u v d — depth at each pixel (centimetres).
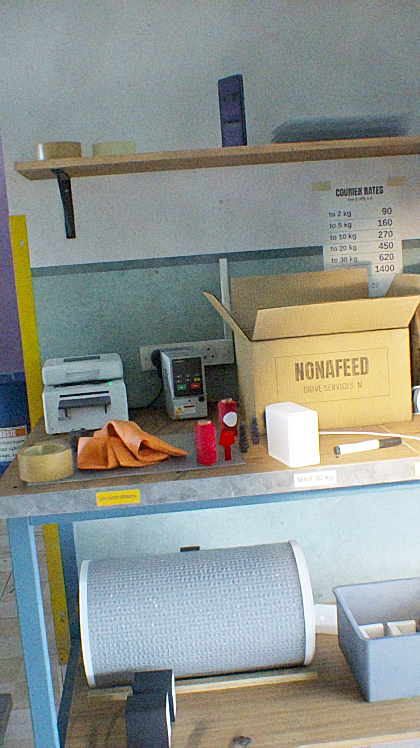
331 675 188.4
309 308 163.4
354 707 174.4
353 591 200.7
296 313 164.5
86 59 205.1
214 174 211.6
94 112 207.1
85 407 190.3
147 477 149.4
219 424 190.1
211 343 214.4
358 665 180.6
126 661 180.0
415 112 213.3
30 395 215.9
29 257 210.9
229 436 155.1
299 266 216.7
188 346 208.9
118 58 205.6
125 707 164.6
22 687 236.2
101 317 214.6
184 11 205.2
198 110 209.0
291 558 187.9
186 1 204.9
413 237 218.0
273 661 186.1
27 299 212.3
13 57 203.6
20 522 148.3
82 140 207.9
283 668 193.3
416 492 228.3
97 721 176.5
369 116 212.5
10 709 214.4
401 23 209.7
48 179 208.6
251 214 213.8
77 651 213.3
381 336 175.0
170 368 193.9
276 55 208.5
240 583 183.1
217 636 180.1
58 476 151.4
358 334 174.4
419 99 212.9
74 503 145.2
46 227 210.3
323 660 195.6
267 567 185.9
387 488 153.3
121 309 214.7
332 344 174.1
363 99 211.8
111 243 212.1
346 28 208.9
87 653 177.7
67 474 153.0
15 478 155.5
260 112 210.3
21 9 202.1
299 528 227.1
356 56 210.1
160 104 208.1
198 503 150.8
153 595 181.5
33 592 150.3
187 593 181.8
